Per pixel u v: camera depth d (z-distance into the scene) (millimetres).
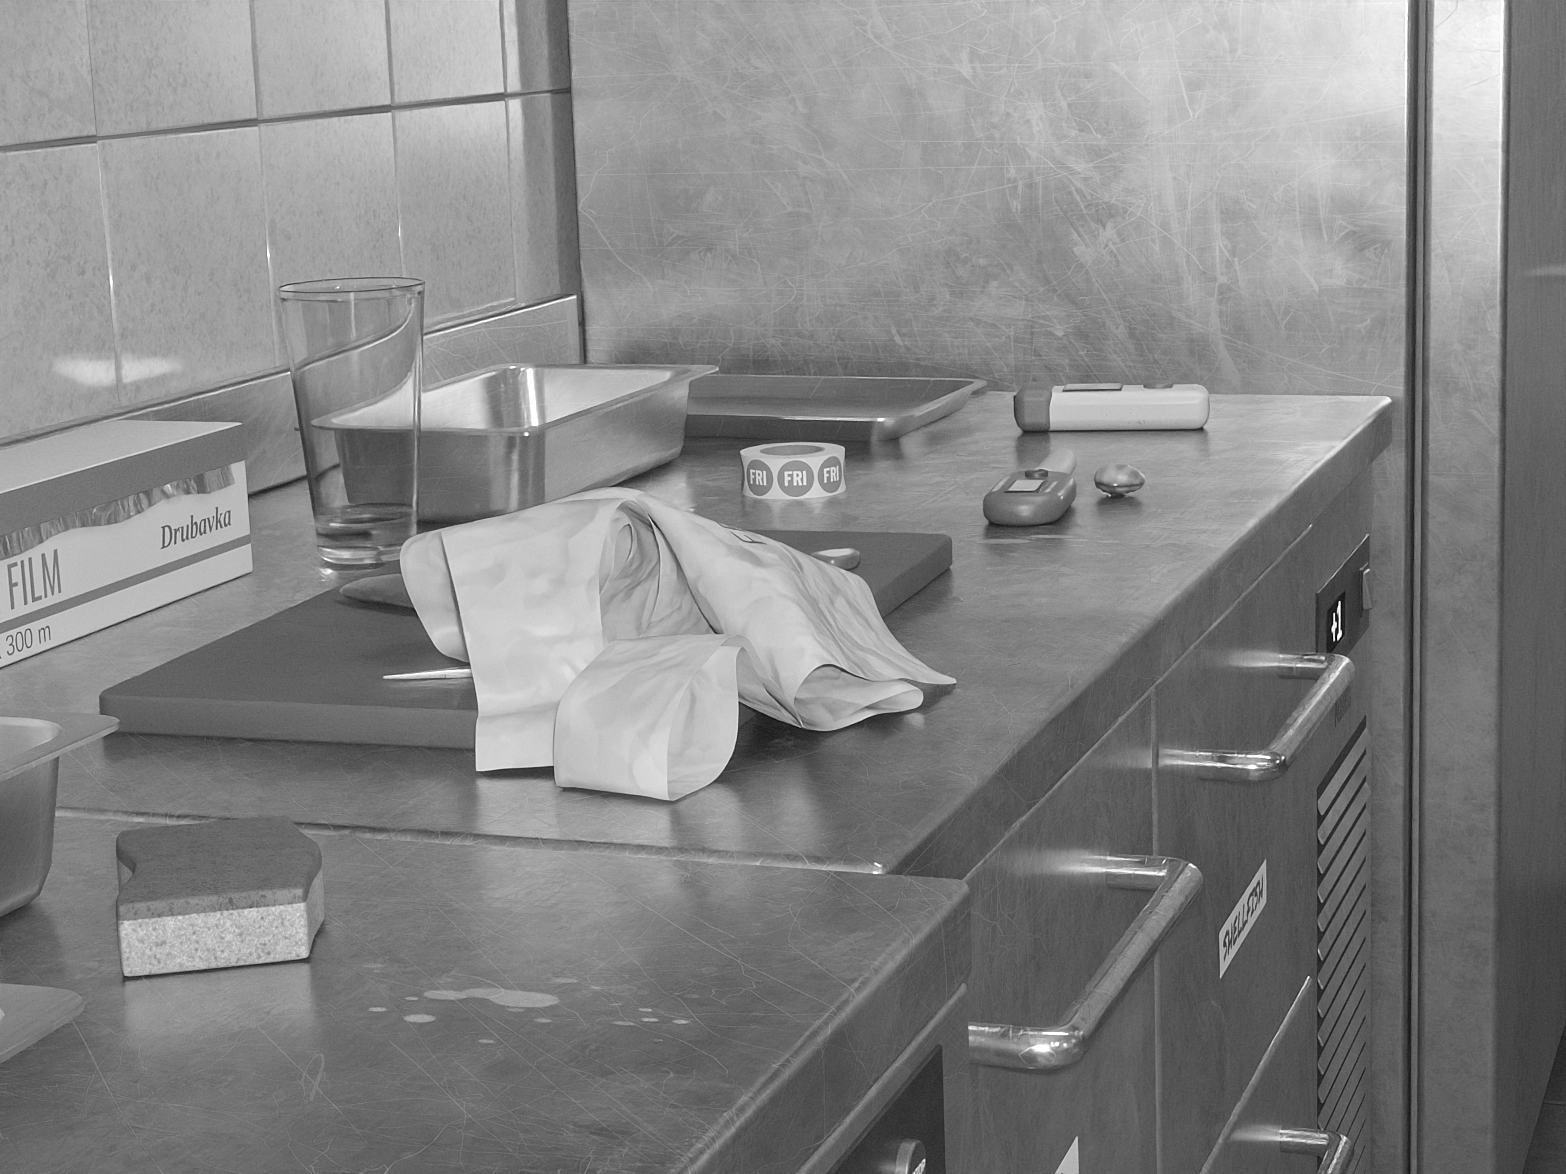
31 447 1671
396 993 1002
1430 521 2342
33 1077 936
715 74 2468
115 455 1630
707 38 2464
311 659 1437
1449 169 2283
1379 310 2322
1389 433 2312
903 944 1038
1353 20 2285
